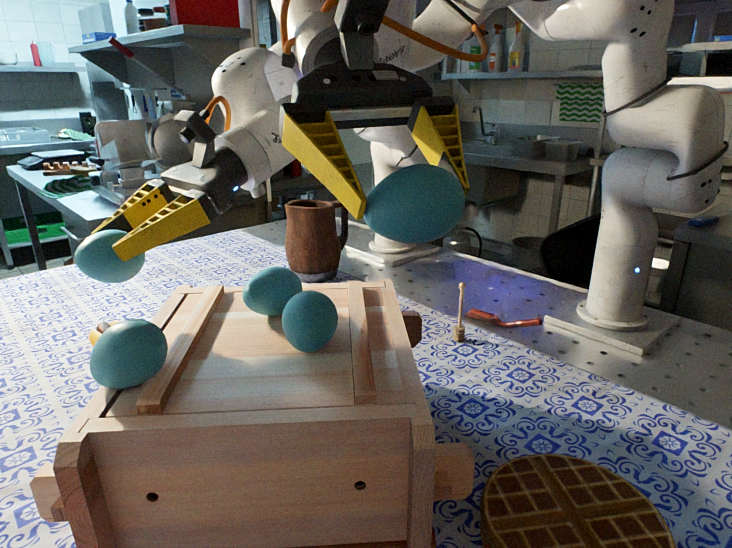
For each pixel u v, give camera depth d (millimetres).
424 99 427
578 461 554
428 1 3345
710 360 823
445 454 440
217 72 663
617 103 758
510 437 649
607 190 853
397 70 435
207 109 586
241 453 422
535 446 632
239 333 561
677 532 511
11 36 3992
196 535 451
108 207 1842
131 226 584
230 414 424
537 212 3460
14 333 930
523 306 1025
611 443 636
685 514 532
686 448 627
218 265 1267
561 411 699
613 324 894
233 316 602
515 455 617
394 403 438
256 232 1546
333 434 421
